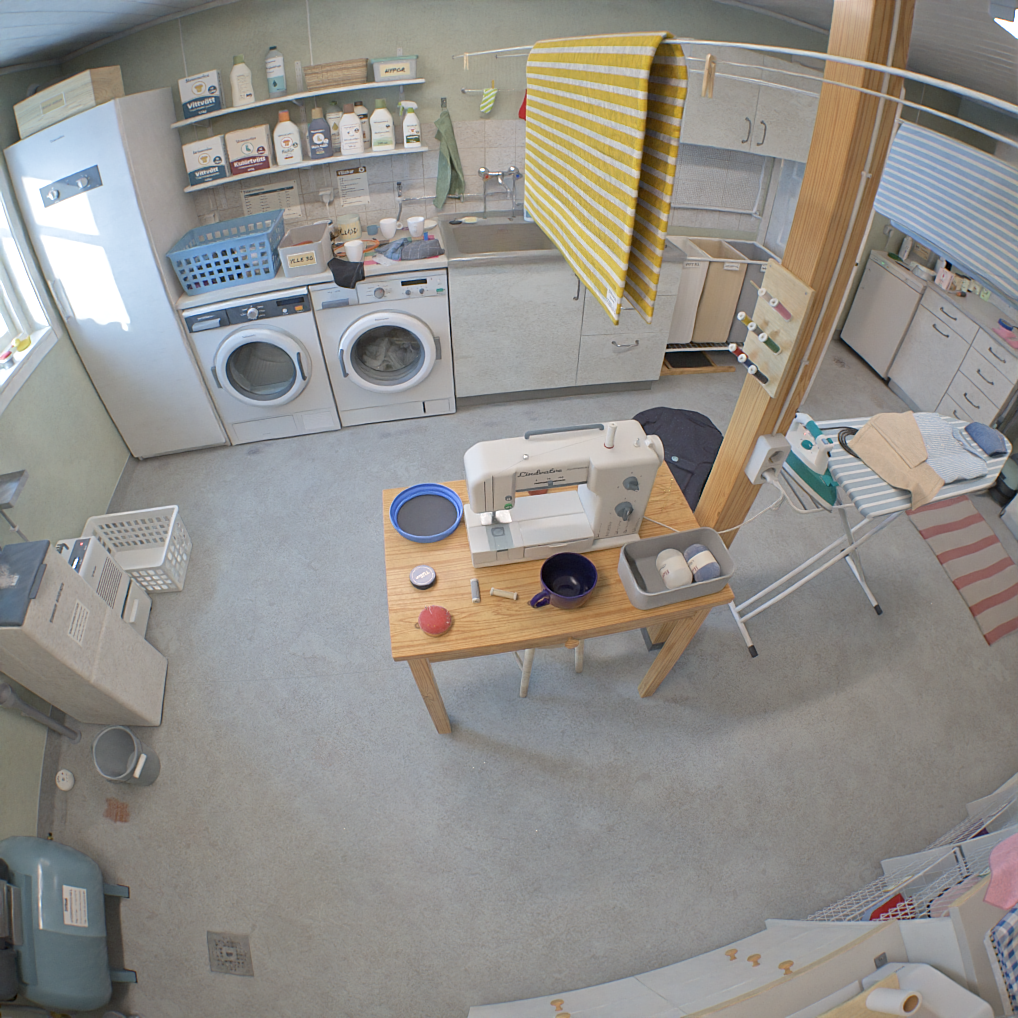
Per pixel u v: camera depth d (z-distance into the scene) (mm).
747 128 1980
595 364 2662
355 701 1677
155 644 1759
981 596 1895
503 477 1035
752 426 1044
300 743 1551
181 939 980
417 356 2498
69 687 1203
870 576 2029
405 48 1774
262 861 1240
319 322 2193
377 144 1949
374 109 1981
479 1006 905
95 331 1850
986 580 1959
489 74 1944
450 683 1742
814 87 1793
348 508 2295
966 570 2011
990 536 2155
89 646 1220
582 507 1245
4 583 993
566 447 1075
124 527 1975
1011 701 1495
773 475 1072
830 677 1708
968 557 2068
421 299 2219
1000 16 459
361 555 2119
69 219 1443
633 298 615
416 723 1633
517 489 1077
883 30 419
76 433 1904
